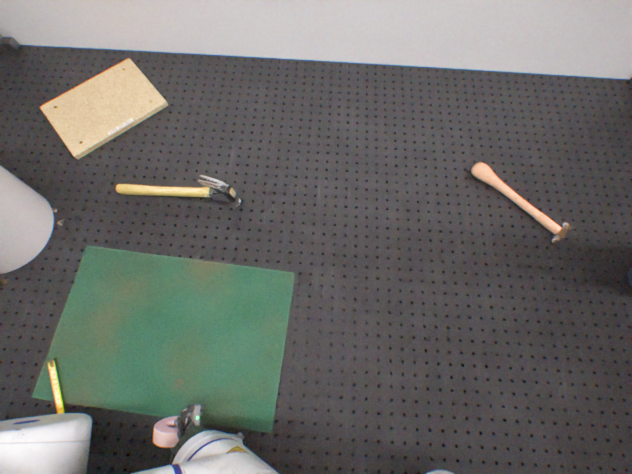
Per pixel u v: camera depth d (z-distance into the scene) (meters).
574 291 0.730
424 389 0.660
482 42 0.852
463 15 0.789
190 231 0.762
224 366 0.666
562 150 0.850
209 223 0.770
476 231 0.773
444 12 0.785
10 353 0.670
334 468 0.613
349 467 0.614
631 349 0.691
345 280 0.730
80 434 0.442
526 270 0.744
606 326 0.710
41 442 0.398
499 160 0.838
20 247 0.686
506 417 0.646
